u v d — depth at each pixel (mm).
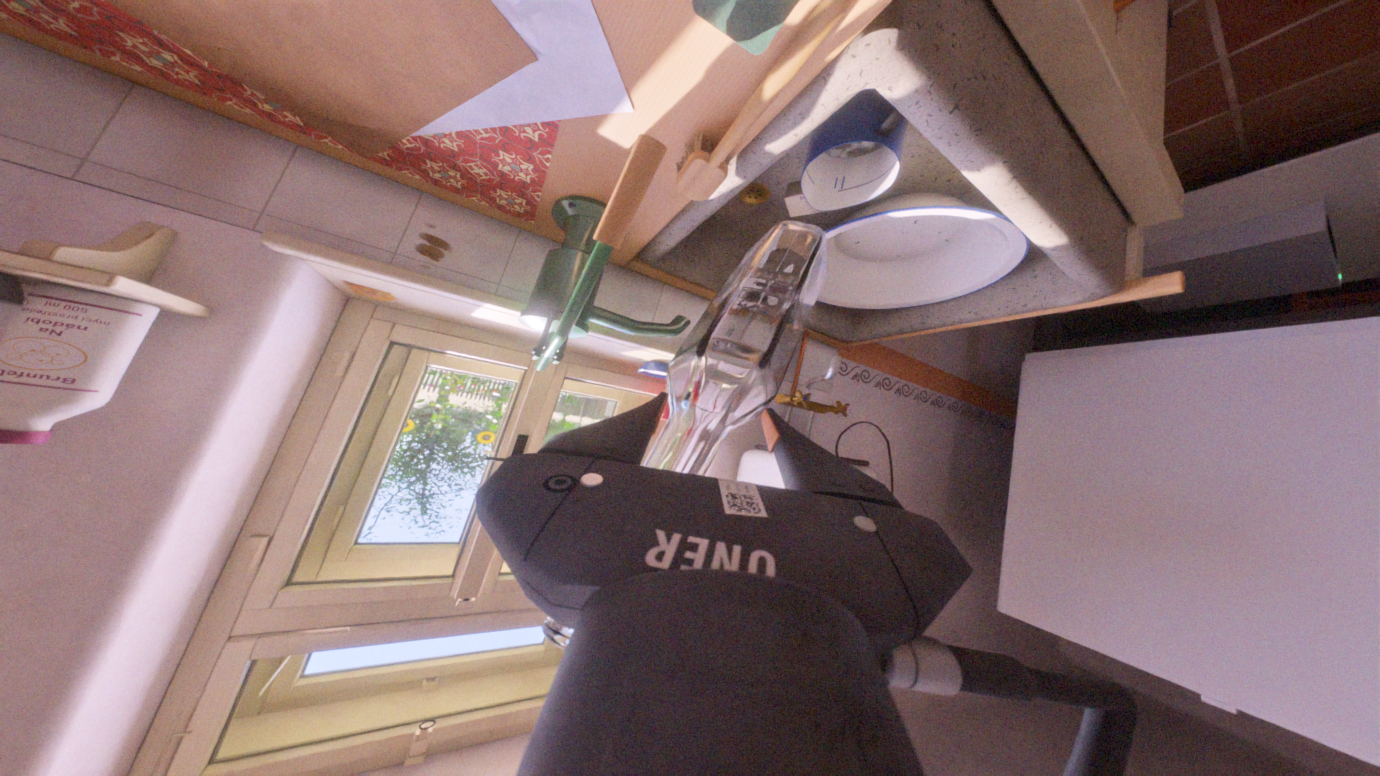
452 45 329
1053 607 875
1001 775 1011
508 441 807
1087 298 586
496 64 340
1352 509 614
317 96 412
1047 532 924
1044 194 403
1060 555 891
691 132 386
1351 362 654
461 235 598
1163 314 1587
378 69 365
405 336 722
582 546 71
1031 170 384
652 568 68
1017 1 332
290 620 641
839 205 533
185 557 503
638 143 307
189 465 458
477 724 765
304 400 657
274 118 461
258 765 611
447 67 351
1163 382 836
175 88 436
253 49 364
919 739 1098
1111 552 824
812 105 333
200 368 461
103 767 495
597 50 315
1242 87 808
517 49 323
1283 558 652
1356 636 582
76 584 411
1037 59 374
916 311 821
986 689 64
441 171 516
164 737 569
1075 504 896
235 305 477
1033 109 391
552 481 89
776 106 343
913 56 286
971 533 1426
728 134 350
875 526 89
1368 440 621
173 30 358
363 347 690
